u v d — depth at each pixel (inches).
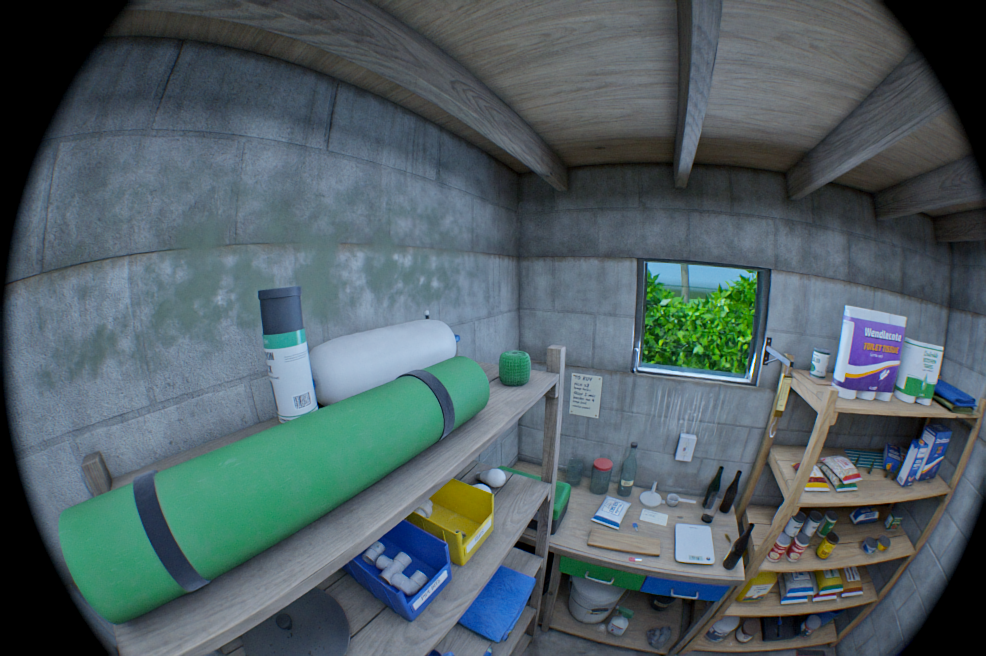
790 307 34.01
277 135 15.56
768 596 28.28
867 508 22.35
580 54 17.76
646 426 49.71
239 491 6.57
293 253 19.51
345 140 21.29
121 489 3.25
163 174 8.60
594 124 31.00
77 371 4.57
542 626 46.87
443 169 33.92
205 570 4.41
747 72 13.58
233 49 8.89
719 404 42.54
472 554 22.79
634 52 16.17
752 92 15.94
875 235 21.90
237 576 5.81
